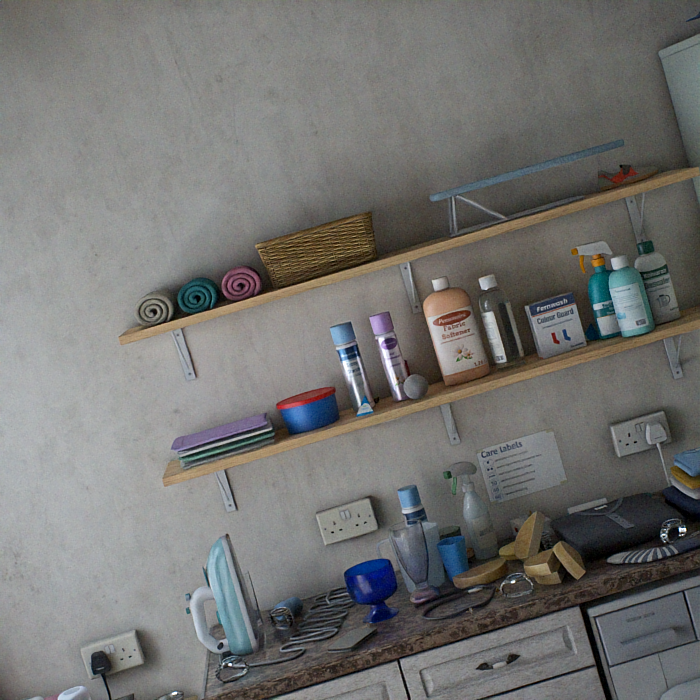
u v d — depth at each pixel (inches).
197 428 150.80
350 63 148.37
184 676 153.03
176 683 153.05
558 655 131.12
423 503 152.84
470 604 134.32
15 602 151.33
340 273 140.36
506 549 145.62
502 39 149.03
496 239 150.81
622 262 143.25
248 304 140.13
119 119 147.57
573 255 151.41
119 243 148.67
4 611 151.35
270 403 150.99
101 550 151.36
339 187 149.42
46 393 149.60
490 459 152.80
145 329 139.79
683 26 149.96
